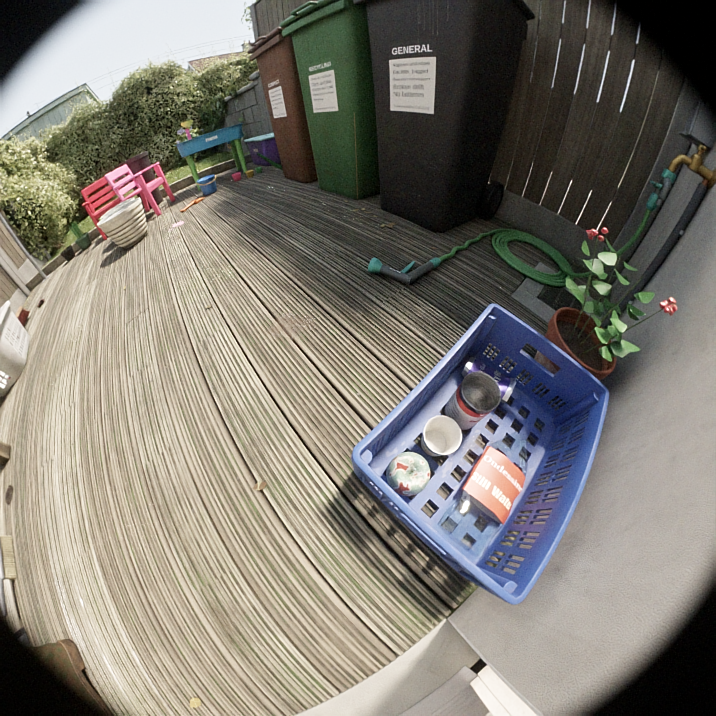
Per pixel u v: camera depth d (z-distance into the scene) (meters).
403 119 0.658
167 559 0.307
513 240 0.892
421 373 0.538
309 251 0.869
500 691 0.106
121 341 0.665
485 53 0.350
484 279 0.736
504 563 0.237
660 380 0.205
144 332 0.679
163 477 0.408
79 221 2.775
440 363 0.354
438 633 0.232
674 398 0.157
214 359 0.591
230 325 0.661
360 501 0.392
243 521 0.370
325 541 0.349
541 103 0.538
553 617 0.115
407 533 0.351
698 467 0.074
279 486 0.409
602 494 0.203
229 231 1.057
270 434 0.471
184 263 0.915
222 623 0.245
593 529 0.173
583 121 0.457
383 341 0.597
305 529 0.364
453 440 0.400
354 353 0.581
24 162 0.992
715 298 0.111
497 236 0.900
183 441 0.461
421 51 0.414
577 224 0.751
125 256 1.103
